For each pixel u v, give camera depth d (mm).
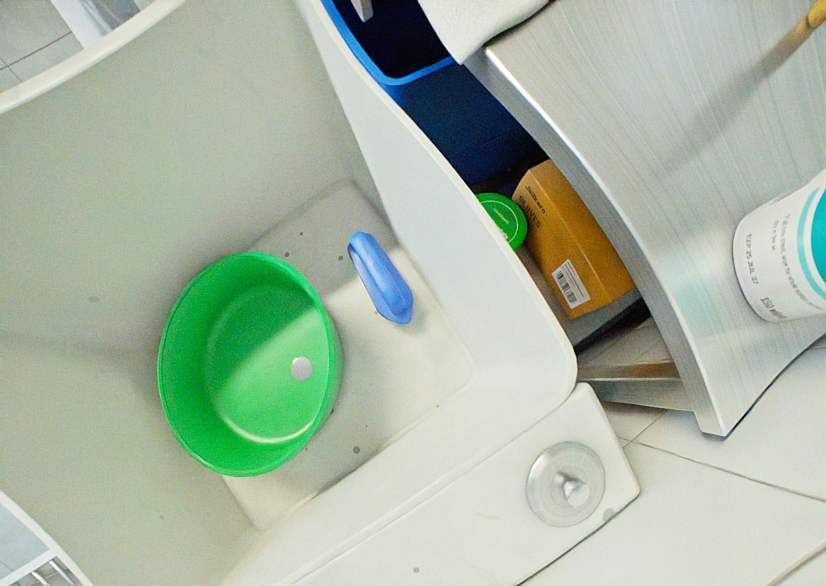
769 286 179
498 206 725
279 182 419
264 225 486
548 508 247
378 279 452
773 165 197
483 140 663
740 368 211
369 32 567
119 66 210
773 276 173
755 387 214
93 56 205
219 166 315
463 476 251
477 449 256
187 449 419
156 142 250
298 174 430
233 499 544
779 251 165
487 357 463
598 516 258
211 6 210
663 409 373
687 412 326
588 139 191
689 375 230
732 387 212
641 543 222
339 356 492
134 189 269
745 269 193
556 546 258
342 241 524
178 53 218
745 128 193
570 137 191
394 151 281
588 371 495
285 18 232
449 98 451
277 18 230
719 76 189
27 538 1081
